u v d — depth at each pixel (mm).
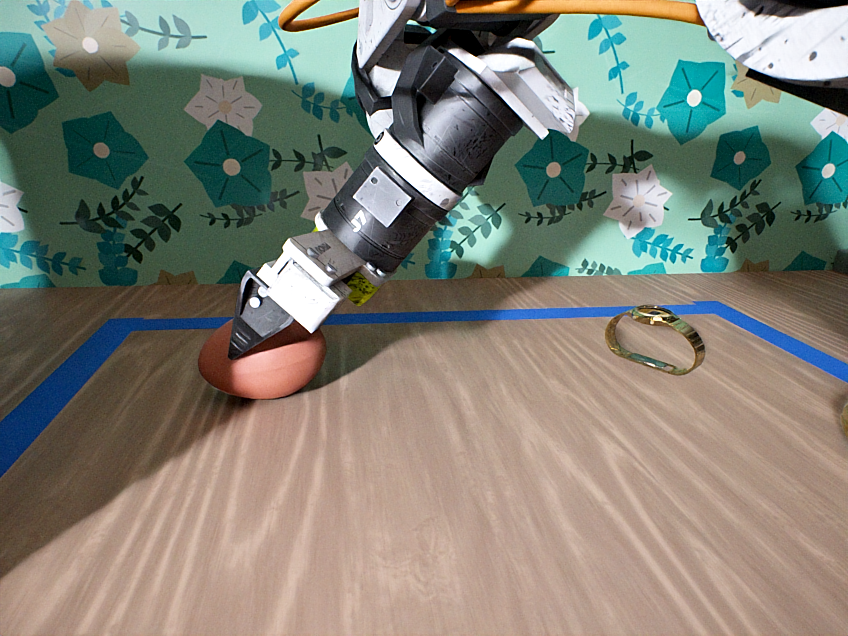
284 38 541
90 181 558
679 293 613
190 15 523
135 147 553
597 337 484
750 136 648
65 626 204
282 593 219
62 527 251
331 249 287
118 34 520
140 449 310
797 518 268
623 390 390
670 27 593
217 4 524
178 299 558
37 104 529
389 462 303
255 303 297
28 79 521
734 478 296
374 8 281
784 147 659
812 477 299
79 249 577
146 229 581
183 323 494
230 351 324
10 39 509
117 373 398
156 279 599
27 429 326
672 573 233
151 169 562
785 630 209
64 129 539
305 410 354
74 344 446
